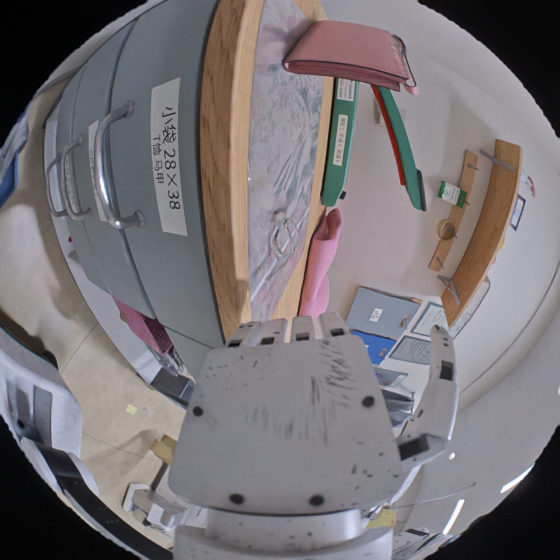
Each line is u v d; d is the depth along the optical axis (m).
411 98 0.440
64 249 0.426
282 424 0.066
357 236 0.860
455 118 0.404
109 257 0.276
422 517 0.661
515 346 0.799
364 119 0.567
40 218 0.334
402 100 0.462
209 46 0.063
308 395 0.076
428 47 0.180
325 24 0.100
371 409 0.065
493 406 0.974
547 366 0.398
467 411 1.360
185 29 0.055
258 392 0.081
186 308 0.270
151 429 1.179
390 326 1.037
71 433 0.246
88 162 0.169
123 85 0.096
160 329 0.907
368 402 0.066
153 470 1.123
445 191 0.572
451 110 0.390
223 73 0.078
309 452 0.055
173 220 0.185
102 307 0.652
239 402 0.077
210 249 0.165
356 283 0.999
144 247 0.225
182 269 0.224
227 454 0.056
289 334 0.640
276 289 0.322
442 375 0.078
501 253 0.606
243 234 0.165
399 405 1.293
